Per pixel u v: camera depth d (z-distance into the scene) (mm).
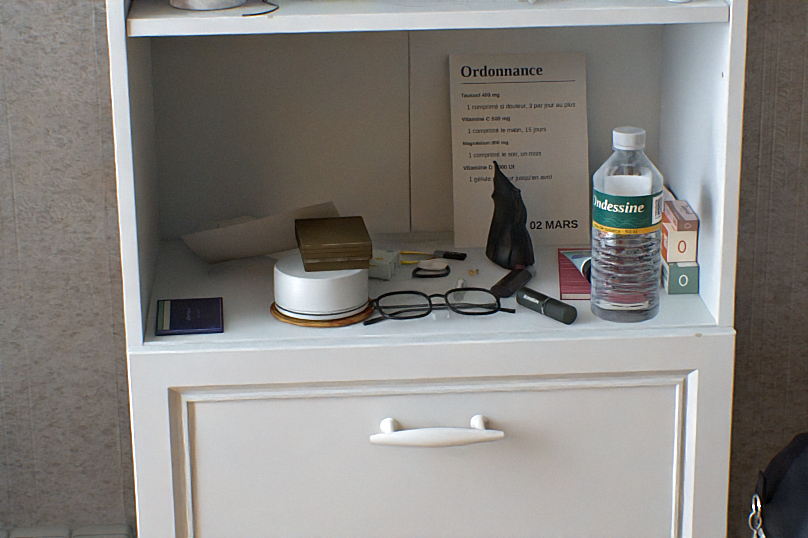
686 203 2053
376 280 2066
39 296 2246
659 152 2206
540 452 1950
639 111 2192
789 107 2230
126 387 2288
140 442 1911
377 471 1945
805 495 1876
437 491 1956
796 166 2253
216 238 2032
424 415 1929
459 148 2154
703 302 1990
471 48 2157
